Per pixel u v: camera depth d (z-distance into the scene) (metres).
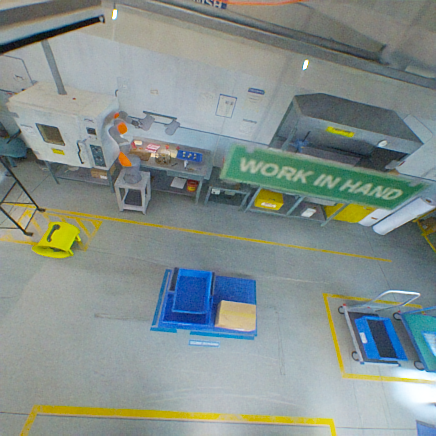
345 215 4.155
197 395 2.216
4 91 3.051
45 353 2.191
